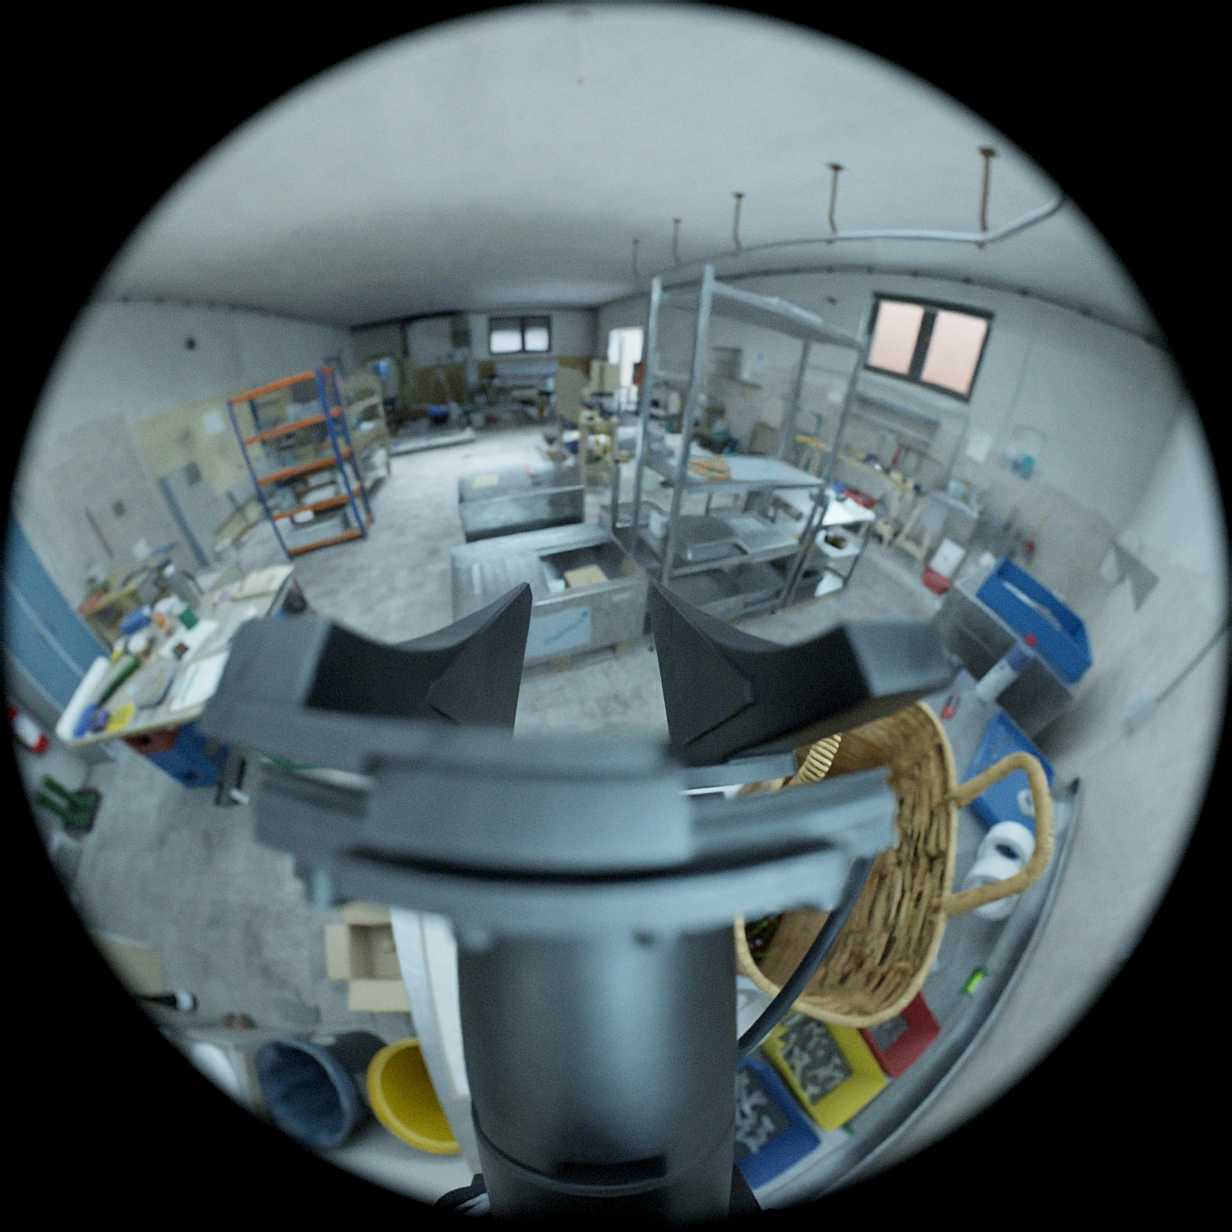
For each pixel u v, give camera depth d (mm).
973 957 219
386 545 2649
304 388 4607
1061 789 397
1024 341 1235
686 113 733
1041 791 118
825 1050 187
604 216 2389
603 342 9108
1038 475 1617
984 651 813
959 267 1322
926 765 281
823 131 603
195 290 1112
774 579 2055
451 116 630
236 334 2253
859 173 850
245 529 2951
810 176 1086
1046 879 248
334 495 2394
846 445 3493
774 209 1723
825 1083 148
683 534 1570
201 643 754
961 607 883
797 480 1503
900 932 166
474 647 79
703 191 1677
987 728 575
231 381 2435
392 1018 534
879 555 3072
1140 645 365
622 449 4437
